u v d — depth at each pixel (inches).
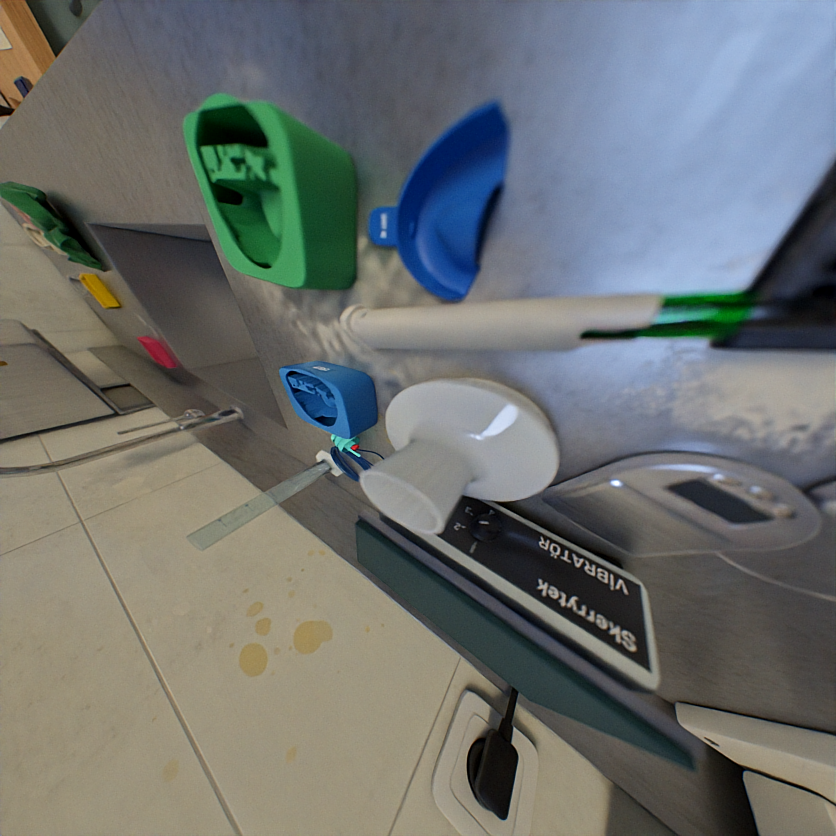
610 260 3.68
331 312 7.75
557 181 3.52
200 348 24.20
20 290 29.99
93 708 8.87
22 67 15.63
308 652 10.77
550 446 4.78
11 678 9.26
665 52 2.57
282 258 5.45
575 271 3.98
